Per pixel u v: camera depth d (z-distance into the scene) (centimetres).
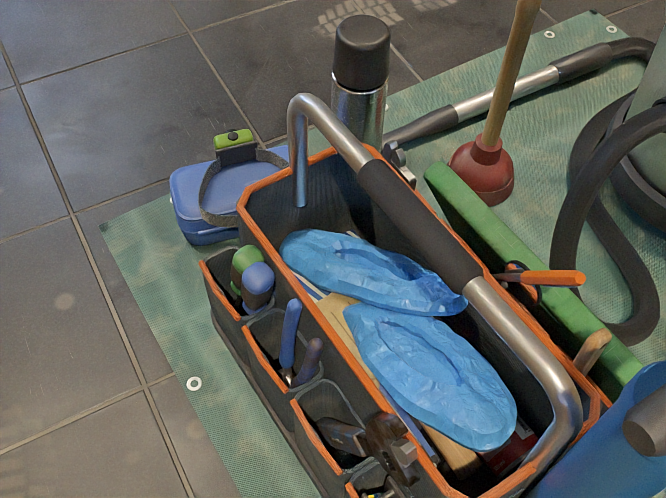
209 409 87.8
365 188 65.1
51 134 113.3
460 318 83.5
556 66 119.6
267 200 83.2
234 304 94.9
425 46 127.6
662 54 90.3
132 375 90.3
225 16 130.9
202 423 86.8
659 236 104.7
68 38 126.4
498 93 94.4
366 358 77.3
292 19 130.9
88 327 94.0
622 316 96.8
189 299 96.7
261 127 115.3
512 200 107.9
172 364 91.0
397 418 62.1
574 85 122.6
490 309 57.3
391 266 83.6
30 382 89.4
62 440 85.3
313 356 67.5
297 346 81.8
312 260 83.9
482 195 105.4
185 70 122.5
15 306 95.5
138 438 85.7
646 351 93.9
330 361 74.2
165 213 104.7
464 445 69.1
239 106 118.0
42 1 132.1
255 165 100.8
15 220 103.6
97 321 94.6
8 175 108.3
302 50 126.2
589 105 119.8
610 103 120.3
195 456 84.6
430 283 78.6
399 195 62.8
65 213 104.5
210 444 85.5
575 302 70.6
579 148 110.3
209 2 133.1
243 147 98.6
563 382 54.0
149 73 121.8
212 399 88.6
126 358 91.6
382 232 92.0
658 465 43.6
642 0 136.7
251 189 79.8
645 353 93.7
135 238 102.1
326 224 94.7
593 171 84.0
